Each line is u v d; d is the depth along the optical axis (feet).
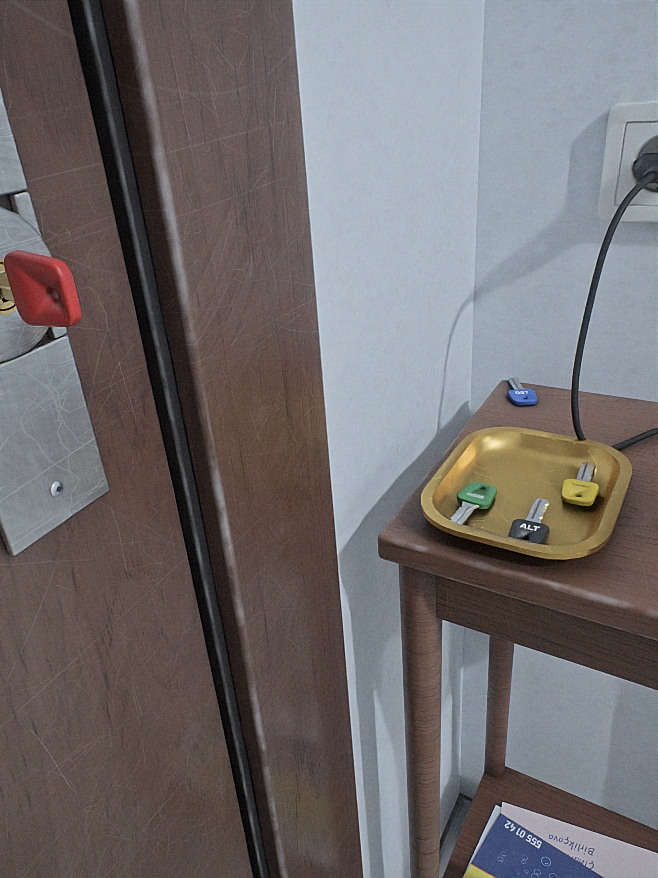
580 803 2.670
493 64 1.793
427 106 1.569
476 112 1.834
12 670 0.851
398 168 1.501
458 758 3.078
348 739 1.727
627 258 1.842
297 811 1.538
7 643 0.837
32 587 0.853
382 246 1.504
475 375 2.215
